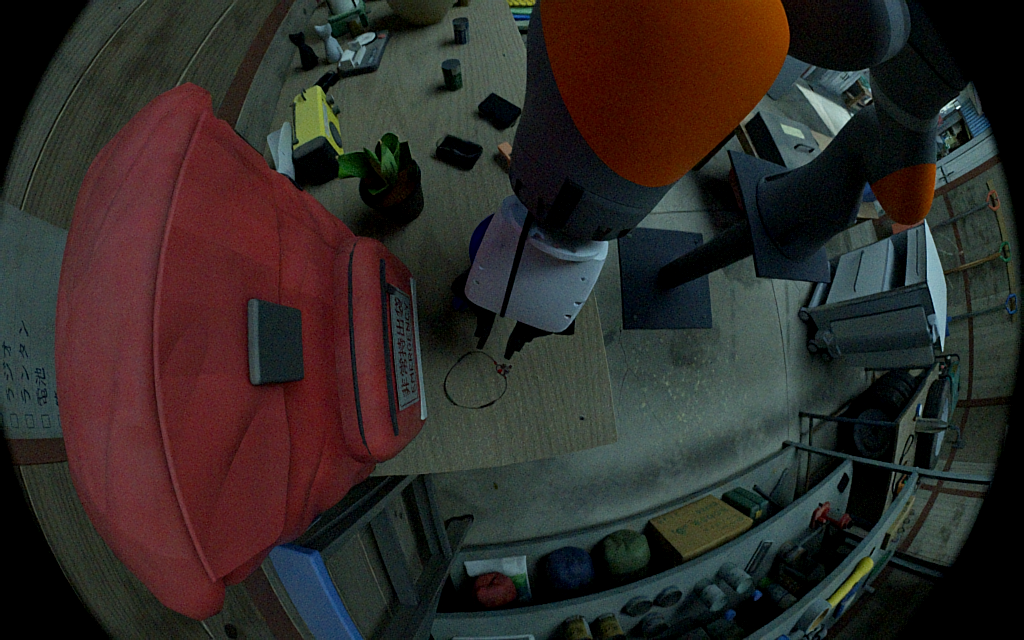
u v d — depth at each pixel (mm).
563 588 841
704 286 1271
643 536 935
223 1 225
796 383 1218
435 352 441
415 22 522
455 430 425
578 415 430
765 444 1174
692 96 100
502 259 239
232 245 117
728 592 616
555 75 123
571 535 1040
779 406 1202
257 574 266
